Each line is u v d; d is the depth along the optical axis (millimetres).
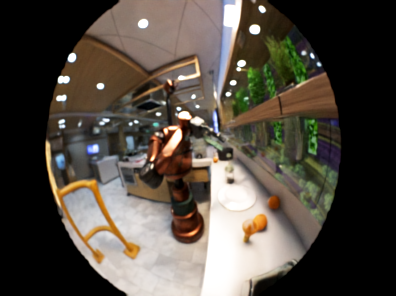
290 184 240
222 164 1083
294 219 148
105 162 2616
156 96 1820
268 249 131
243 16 87
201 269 490
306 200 117
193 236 846
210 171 3105
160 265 517
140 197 1934
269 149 443
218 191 593
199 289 236
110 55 520
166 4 237
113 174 2935
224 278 99
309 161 138
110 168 2829
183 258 645
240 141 1056
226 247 218
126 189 1927
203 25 589
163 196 1651
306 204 110
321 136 75
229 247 214
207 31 685
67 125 933
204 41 866
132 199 1823
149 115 3977
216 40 837
